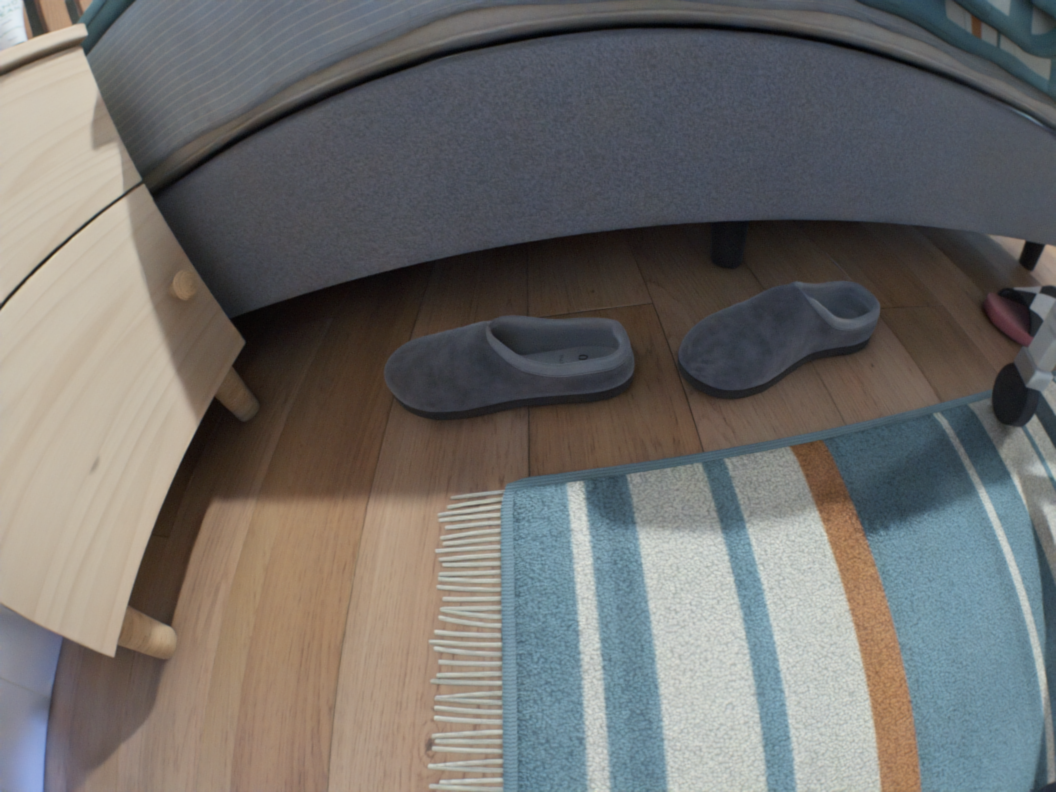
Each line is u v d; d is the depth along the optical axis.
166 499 0.441
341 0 0.221
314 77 0.281
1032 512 0.184
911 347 0.361
